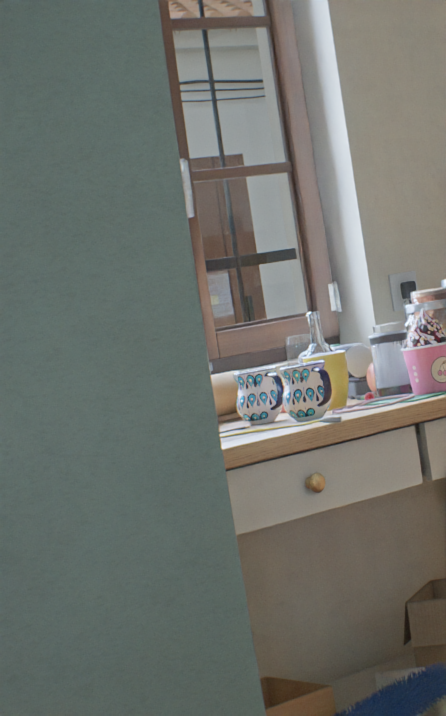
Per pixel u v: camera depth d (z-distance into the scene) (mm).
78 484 1407
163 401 1474
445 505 3720
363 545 3549
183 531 1477
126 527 1436
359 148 3636
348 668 3493
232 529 1513
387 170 3688
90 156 1443
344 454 2807
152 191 1485
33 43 1411
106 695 1406
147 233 1478
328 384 2855
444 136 3820
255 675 1515
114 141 1461
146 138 1485
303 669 3413
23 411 1377
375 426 2826
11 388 1371
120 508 1434
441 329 3051
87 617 1401
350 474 2812
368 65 3676
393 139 3709
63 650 1381
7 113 1389
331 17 3613
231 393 3237
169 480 1471
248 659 1512
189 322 1501
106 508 1424
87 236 1435
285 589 3401
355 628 3515
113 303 1447
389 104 3710
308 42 3682
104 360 1436
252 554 3353
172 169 1502
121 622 1423
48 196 1411
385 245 3665
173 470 1475
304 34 3690
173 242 1496
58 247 1414
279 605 3387
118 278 1453
